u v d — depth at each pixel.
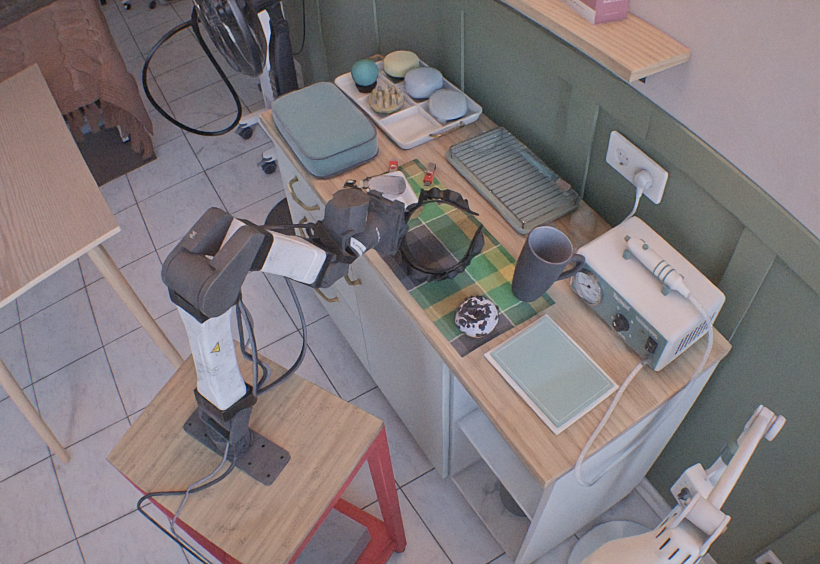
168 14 3.791
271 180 2.679
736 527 1.425
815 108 0.798
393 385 1.770
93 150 2.909
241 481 1.043
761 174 0.959
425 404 1.556
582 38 0.983
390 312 1.455
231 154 2.804
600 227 1.357
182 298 0.819
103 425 1.991
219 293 0.806
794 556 1.229
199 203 2.620
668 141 1.119
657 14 0.995
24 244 1.489
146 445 1.085
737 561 1.472
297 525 0.993
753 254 1.045
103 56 2.359
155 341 1.894
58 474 1.873
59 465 1.894
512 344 1.171
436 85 1.605
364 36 2.109
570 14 1.035
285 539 0.978
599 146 1.327
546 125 1.463
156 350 2.175
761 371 1.154
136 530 1.762
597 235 1.343
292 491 1.030
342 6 2.146
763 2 0.789
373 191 1.155
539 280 1.151
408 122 1.595
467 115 1.604
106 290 2.355
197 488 1.017
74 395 2.065
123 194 2.693
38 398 2.057
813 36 0.743
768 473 1.240
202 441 1.079
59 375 2.118
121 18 3.854
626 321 1.122
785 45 0.793
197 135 2.913
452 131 1.518
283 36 1.826
